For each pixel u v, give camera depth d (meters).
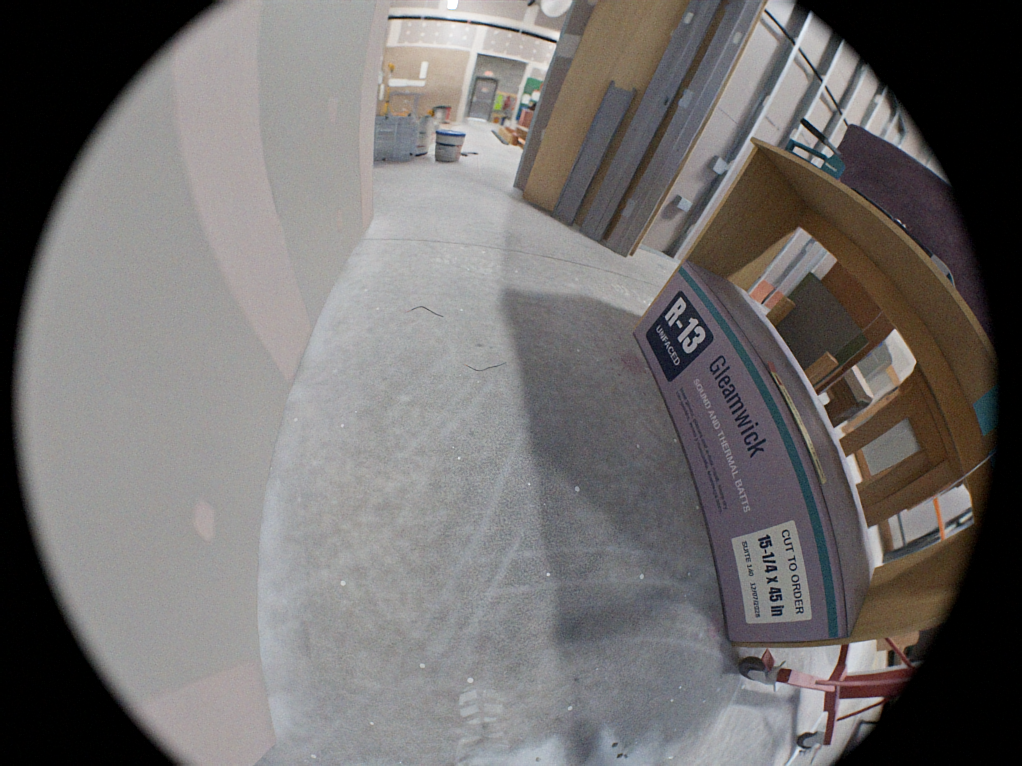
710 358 0.680
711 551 0.608
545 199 1.636
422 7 2.323
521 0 2.389
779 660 0.395
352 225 0.857
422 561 0.476
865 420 1.221
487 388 0.733
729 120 0.839
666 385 0.863
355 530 0.472
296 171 0.389
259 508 0.407
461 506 0.556
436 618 0.420
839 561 0.247
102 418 0.087
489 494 0.584
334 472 0.521
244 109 0.157
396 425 0.617
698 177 1.256
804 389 0.529
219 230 0.237
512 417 0.703
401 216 1.190
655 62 0.662
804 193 0.405
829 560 0.271
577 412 0.761
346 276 0.855
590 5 0.528
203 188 0.169
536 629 0.443
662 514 0.645
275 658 0.272
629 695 0.367
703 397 0.708
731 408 0.609
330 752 0.182
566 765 0.251
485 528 0.542
